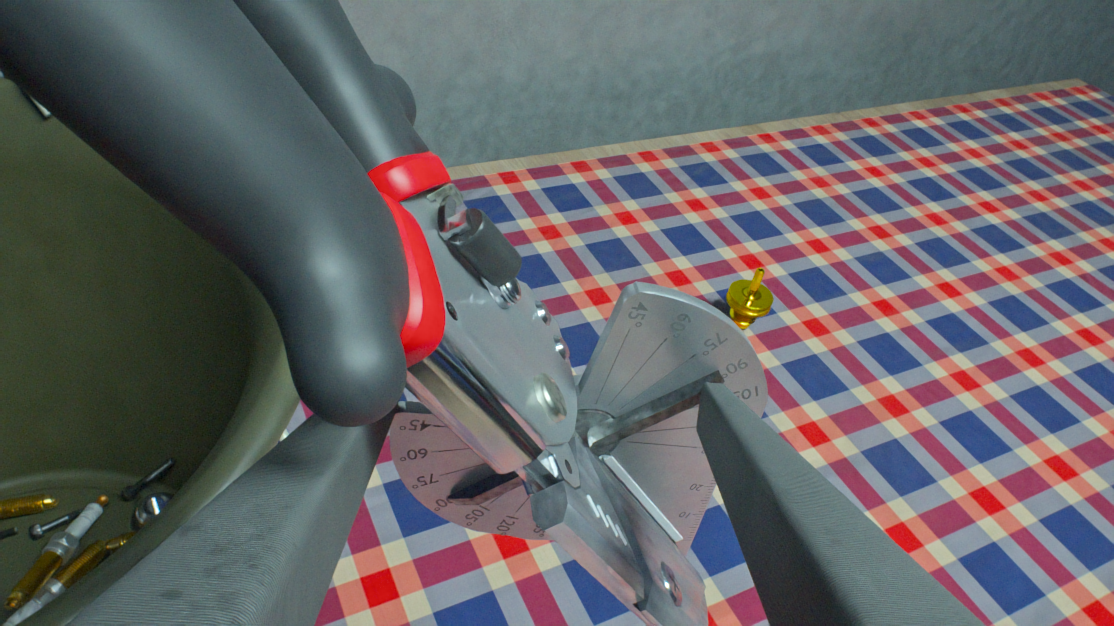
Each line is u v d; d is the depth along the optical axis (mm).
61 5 66
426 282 101
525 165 825
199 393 424
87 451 482
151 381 443
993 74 1295
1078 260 829
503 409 114
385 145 118
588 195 797
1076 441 631
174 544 80
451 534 496
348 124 116
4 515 453
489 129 918
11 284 414
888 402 635
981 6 1171
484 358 114
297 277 86
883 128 997
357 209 93
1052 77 1379
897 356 678
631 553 141
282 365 267
